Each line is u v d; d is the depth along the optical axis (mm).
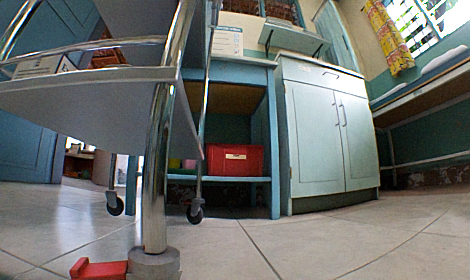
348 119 882
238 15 1503
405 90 786
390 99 919
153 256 102
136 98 159
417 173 1047
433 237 196
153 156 120
